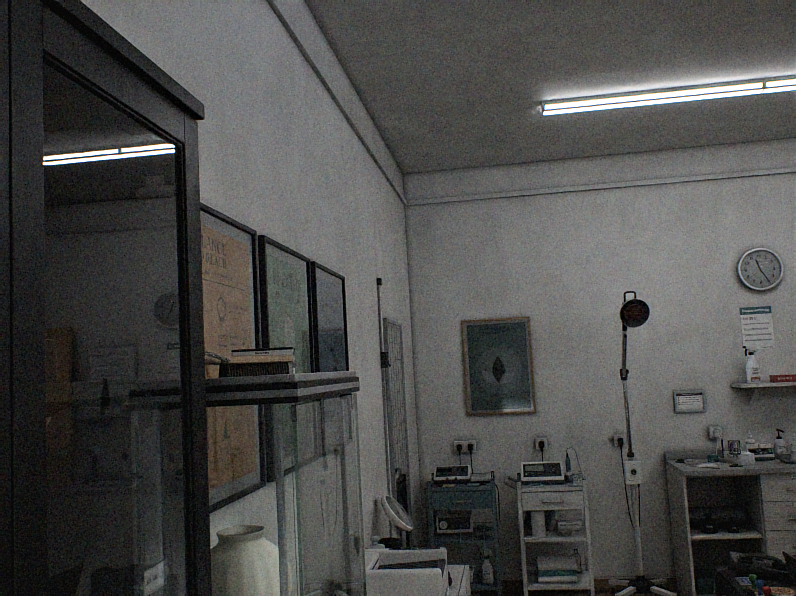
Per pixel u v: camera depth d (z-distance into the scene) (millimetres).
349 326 3450
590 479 5383
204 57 1914
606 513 5347
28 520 626
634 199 5504
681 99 4239
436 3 3094
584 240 5533
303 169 2820
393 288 4896
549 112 4339
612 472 5365
